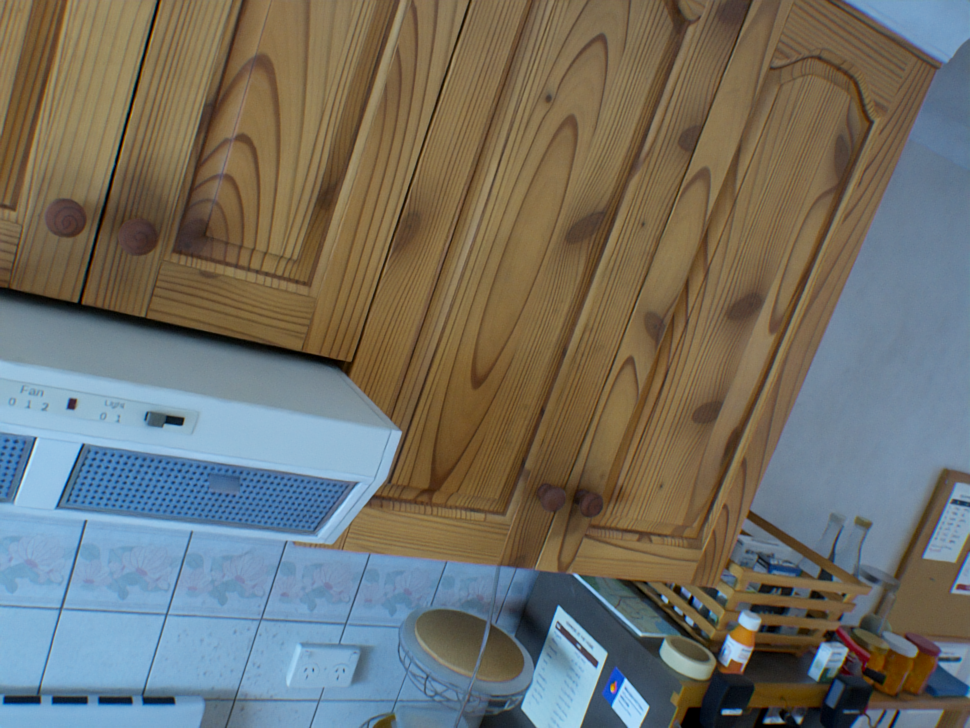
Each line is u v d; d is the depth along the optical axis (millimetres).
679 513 1254
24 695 1229
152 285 844
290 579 1396
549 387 1100
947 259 1840
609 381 1123
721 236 1129
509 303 1022
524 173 977
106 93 775
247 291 886
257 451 756
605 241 1066
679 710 1257
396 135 900
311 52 839
